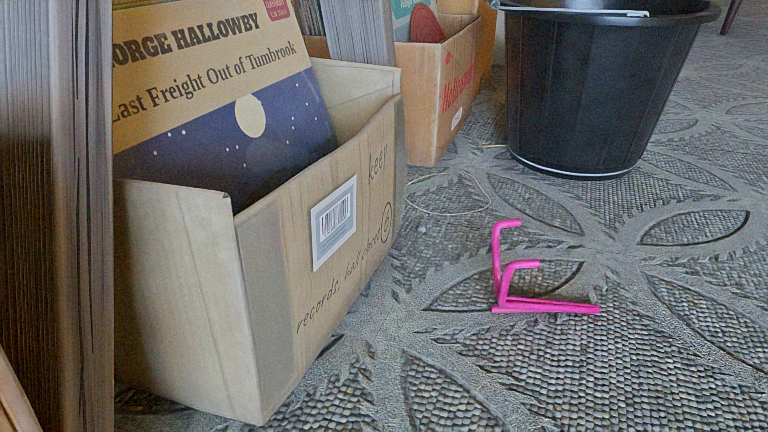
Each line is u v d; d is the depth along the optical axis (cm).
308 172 40.3
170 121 41.9
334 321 51.3
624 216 74.6
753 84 141.4
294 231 39.7
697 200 79.3
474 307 56.2
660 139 102.9
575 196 80.2
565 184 84.1
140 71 39.8
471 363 48.9
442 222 72.8
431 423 42.9
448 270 62.4
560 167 84.4
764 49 185.1
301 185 39.5
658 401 45.0
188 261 35.3
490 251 66.2
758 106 123.2
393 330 52.9
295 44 59.3
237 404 41.3
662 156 95.0
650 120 80.1
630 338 52.1
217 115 46.8
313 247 42.6
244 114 50.1
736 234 70.3
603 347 50.9
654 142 101.4
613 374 47.8
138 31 40.0
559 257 65.1
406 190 81.8
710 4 78.2
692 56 173.7
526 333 52.6
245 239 34.3
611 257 65.1
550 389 46.2
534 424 42.9
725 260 64.7
